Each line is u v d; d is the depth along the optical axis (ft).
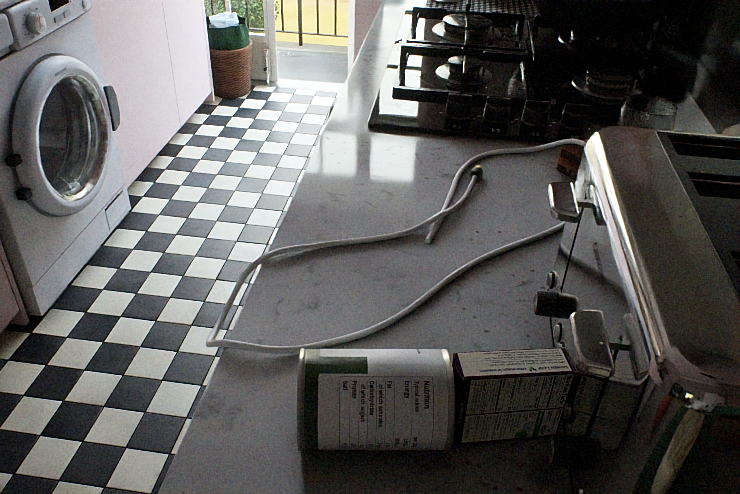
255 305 2.047
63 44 6.061
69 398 5.469
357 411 1.475
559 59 3.921
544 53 3.947
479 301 2.100
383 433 1.491
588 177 1.646
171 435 5.199
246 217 7.800
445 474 1.570
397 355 1.559
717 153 1.698
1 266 5.710
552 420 1.628
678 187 1.472
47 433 5.174
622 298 1.253
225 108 10.324
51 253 6.232
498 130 3.085
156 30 8.192
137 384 5.619
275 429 1.661
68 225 6.470
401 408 1.480
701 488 1.097
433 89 3.387
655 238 1.303
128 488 4.802
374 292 2.119
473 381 1.513
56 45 5.956
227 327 6.237
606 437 1.259
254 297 2.078
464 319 2.027
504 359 1.560
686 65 3.988
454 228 2.440
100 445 5.099
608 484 1.227
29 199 5.849
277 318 2.001
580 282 1.610
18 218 5.680
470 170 2.810
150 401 5.478
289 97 10.765
